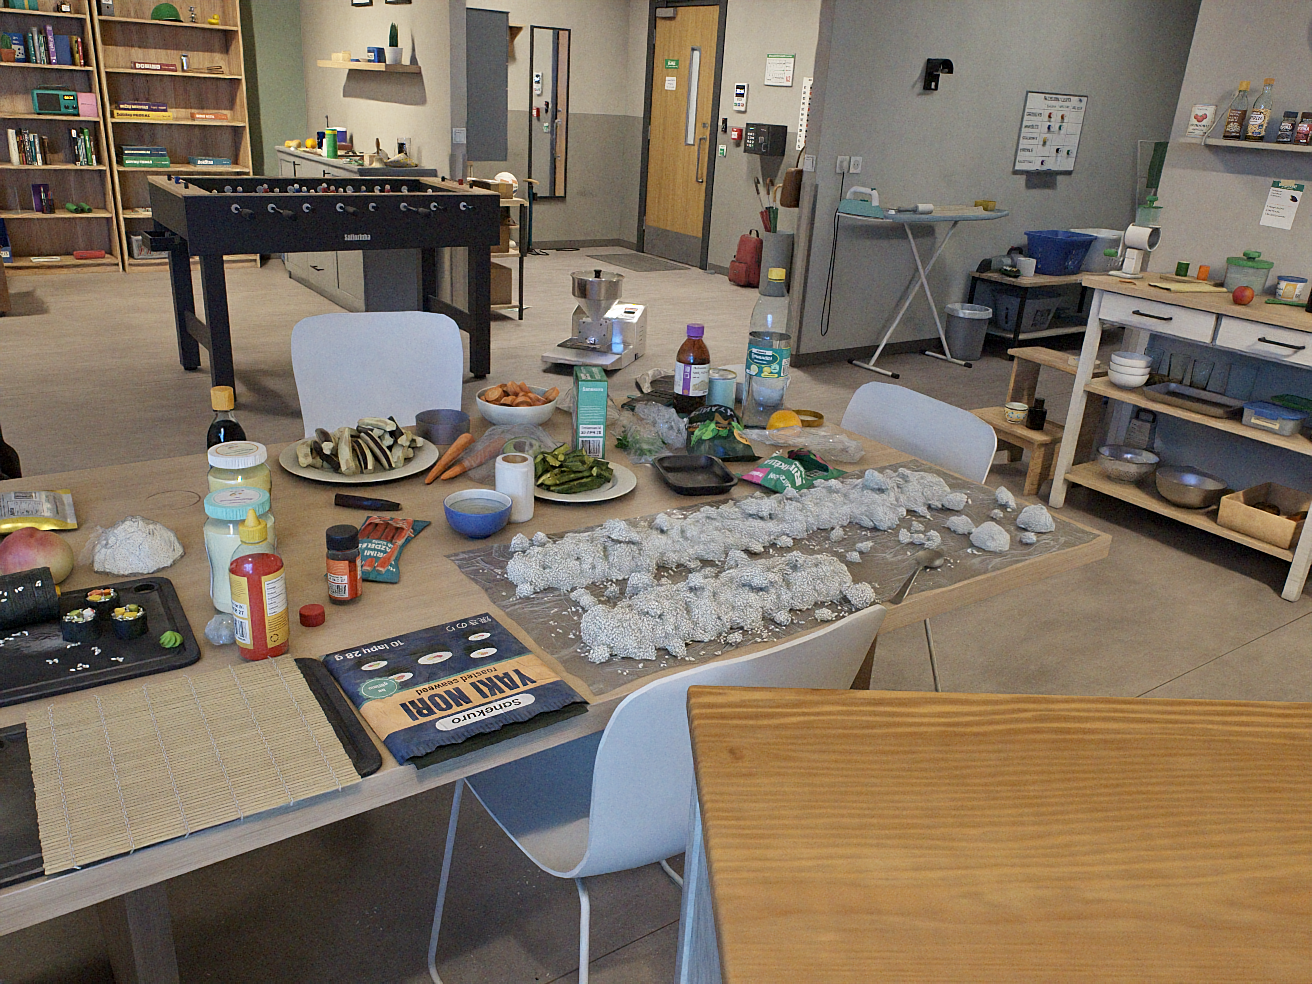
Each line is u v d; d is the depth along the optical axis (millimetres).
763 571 1389
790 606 1410
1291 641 3059
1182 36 6845
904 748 881
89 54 6733
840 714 924
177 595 1348
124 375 4885
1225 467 3823
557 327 6399
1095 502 4064
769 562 1485
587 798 1502
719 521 1619
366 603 1359
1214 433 3836
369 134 6862
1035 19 5985
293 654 1230
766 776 833
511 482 1607
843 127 5426
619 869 1319
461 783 1581
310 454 1762
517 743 1123
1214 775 871
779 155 7747
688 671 1142
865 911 701
